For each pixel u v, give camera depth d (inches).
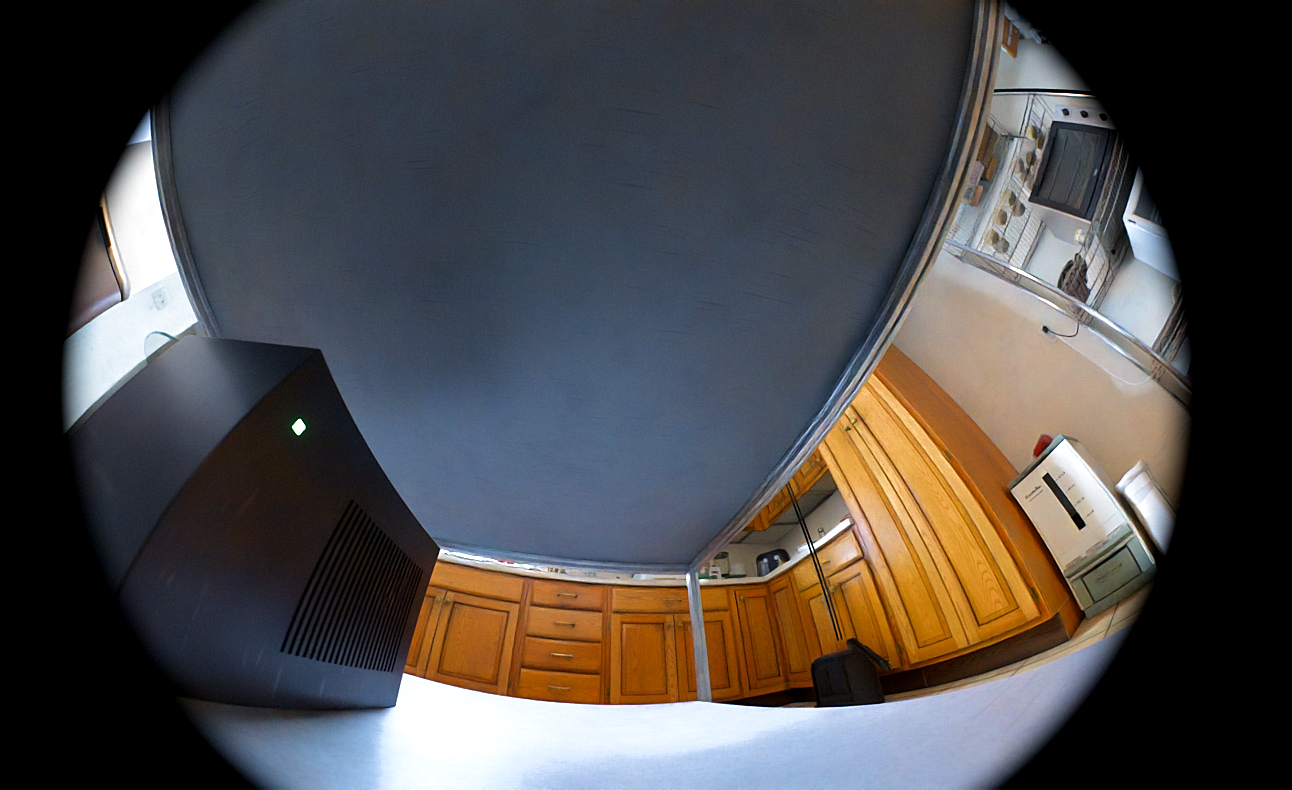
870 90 7.47
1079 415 21.71
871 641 34.57
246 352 6.16
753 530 97.03
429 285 13.96
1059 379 25.97
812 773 3.56
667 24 6.76
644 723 13.74
